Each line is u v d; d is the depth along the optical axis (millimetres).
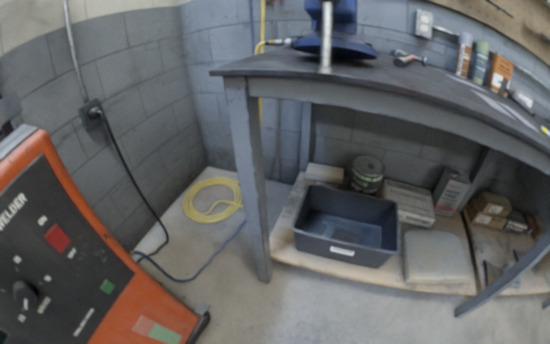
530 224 549
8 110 132
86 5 430
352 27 287
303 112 1013
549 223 273
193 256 1034
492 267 539
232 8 835
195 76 1181
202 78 1174
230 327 742
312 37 310
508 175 672
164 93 1068
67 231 193
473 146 740
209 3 844
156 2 757
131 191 996
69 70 504
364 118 964
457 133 250
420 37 602
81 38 492
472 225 782
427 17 500
